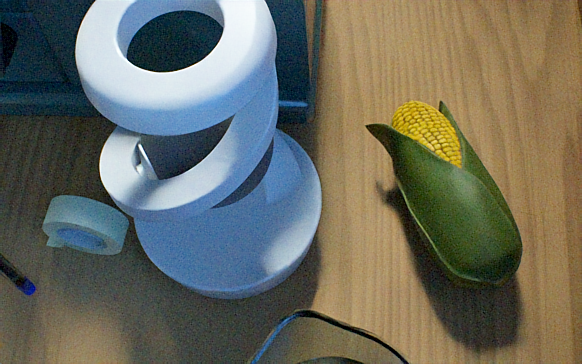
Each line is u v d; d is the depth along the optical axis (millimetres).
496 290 477
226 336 475
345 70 562
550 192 507
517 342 461
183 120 305
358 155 528
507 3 583
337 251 497
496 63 557
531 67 554
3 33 463
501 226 437
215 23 453
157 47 481
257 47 312
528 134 528
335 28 581
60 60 501
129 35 335
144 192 374
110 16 323
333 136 537
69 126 554
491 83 550
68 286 496
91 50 315
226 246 473
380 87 553
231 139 345
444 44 568
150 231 473
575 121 531
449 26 576
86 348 476
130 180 388
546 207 502
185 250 470
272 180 483
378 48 570
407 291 481
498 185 511
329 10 589
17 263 506
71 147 546
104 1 327
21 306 491
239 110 341
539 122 532
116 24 321
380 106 546
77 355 474
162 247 469
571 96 541
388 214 507
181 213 361
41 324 485
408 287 482
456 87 550
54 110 539
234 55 309
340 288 485
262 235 474
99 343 477
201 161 355
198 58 489
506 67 555
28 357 475
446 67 558
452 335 466
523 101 541
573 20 573
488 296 476
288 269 462
